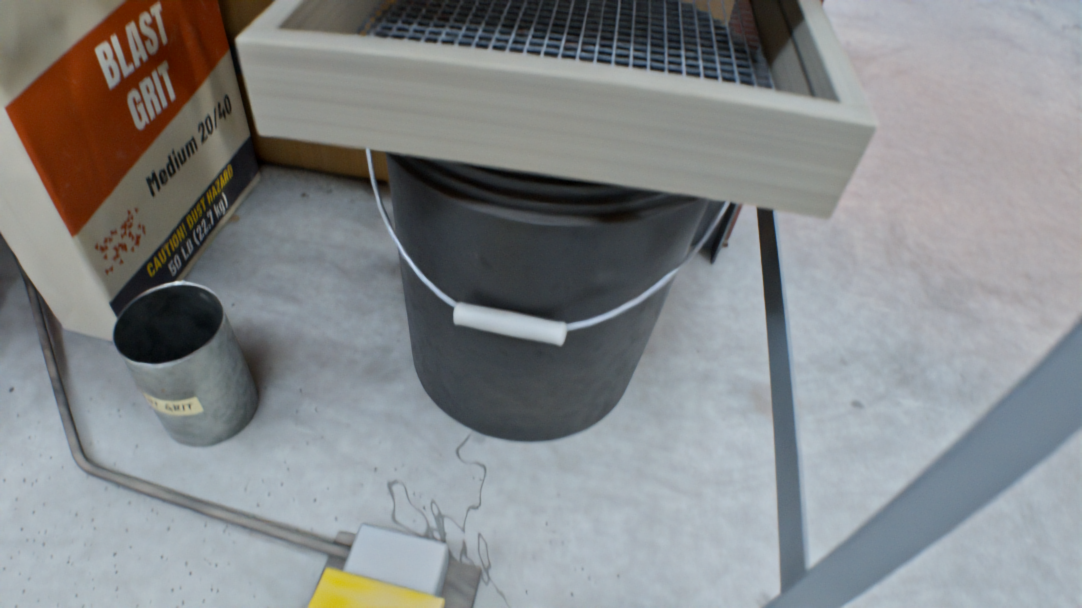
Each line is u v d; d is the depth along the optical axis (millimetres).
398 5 497
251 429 671
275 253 847
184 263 802
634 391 713
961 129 1120
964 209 955
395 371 725
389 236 874
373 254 850
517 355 547
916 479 235
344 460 650
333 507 617
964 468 220
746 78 433
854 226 914
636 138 333
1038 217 954
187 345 678
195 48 724
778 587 572
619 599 565
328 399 698
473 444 665
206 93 764
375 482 635
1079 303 826
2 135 515
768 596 566
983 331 785
